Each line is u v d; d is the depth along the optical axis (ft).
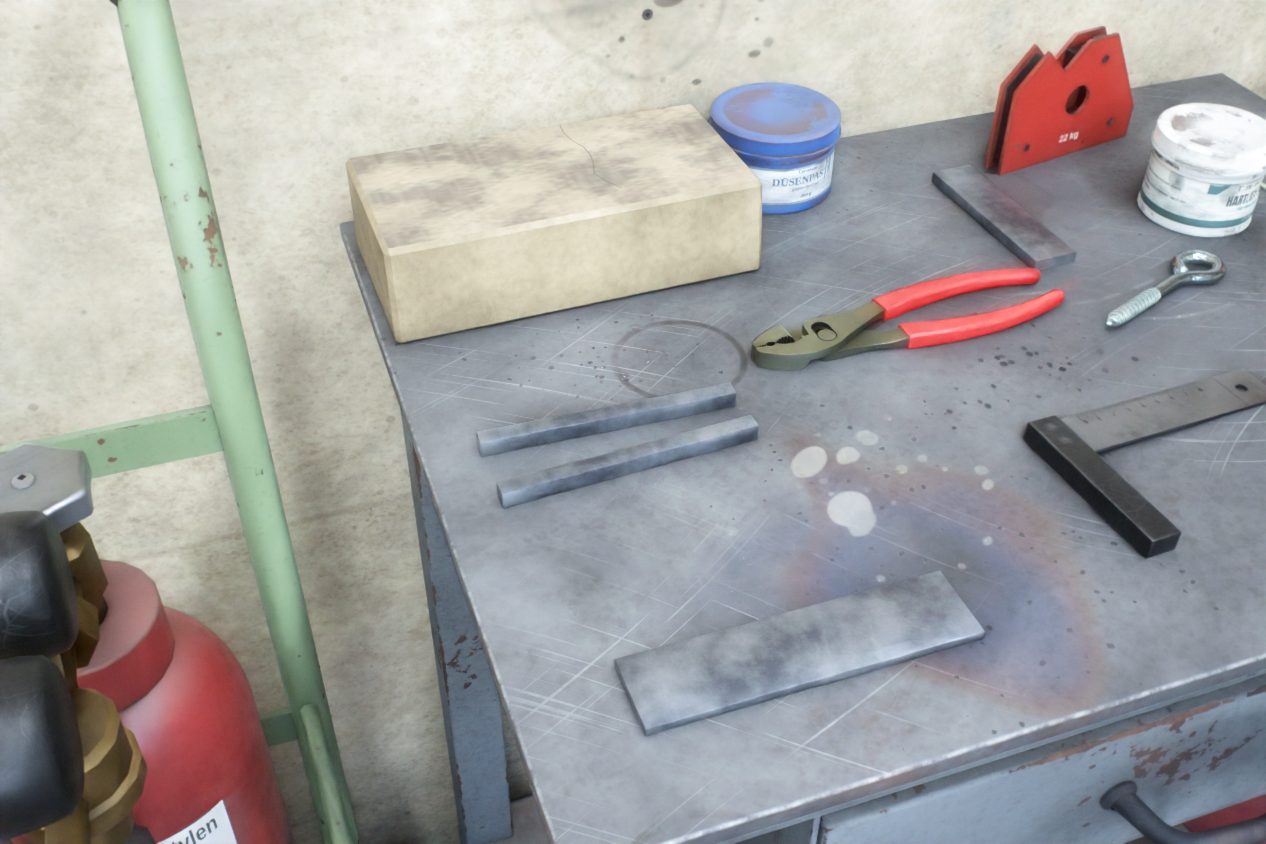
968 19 3.112
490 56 2.759
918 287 2.556
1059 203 2.877
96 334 2.842
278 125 2.694
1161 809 2.267
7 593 1.668
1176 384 2.380
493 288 2.451
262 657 3.609
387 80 2.714
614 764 1.740
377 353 3.122
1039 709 1.813
